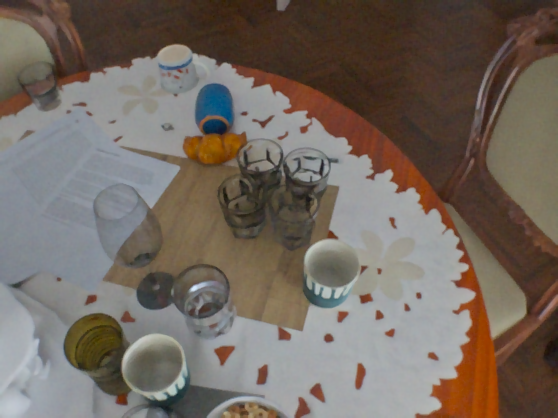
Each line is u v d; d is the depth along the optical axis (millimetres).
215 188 866
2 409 496
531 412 1330
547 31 904
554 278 1610
